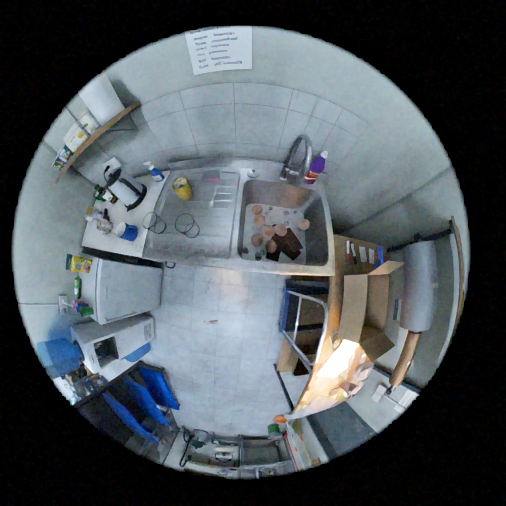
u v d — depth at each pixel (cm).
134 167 52.1
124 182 37.1
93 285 46.4
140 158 46.5
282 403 92.3
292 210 76.9
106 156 34.3
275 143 42.5
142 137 33.4
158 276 120.1
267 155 50.5
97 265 49.8
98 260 50.7
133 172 56.2
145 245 50.5
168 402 78.4
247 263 49.1
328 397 35.8
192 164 56.1
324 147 37.1
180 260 49.2
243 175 57.6
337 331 48.6
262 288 129.2
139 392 53.6
